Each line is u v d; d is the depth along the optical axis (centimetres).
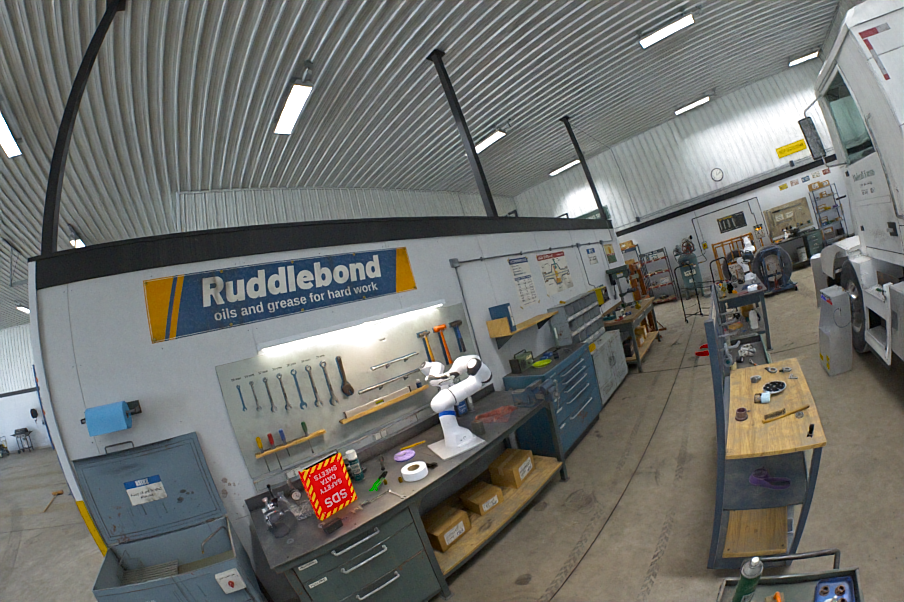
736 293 335.2
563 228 497.6
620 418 322.6
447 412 205.2
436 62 415.2
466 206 1093.7
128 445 119.7
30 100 135.4
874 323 112.9
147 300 148.5
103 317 127.6
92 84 201.1
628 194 948.5
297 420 190.9
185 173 484.2
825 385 156.6
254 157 535.6
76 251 118.0
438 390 269.2
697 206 783.2
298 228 223.9
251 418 172.5
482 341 320.3
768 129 557.8
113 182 388.9
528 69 499.0
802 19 234.6
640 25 386.2
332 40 338.9
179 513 122.4
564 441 278.5
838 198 404.2
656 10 341.7
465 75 483.3
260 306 196.0
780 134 531.8
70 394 101.8
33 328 89.8
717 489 94.2
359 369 229.2
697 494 156.0
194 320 165.8
